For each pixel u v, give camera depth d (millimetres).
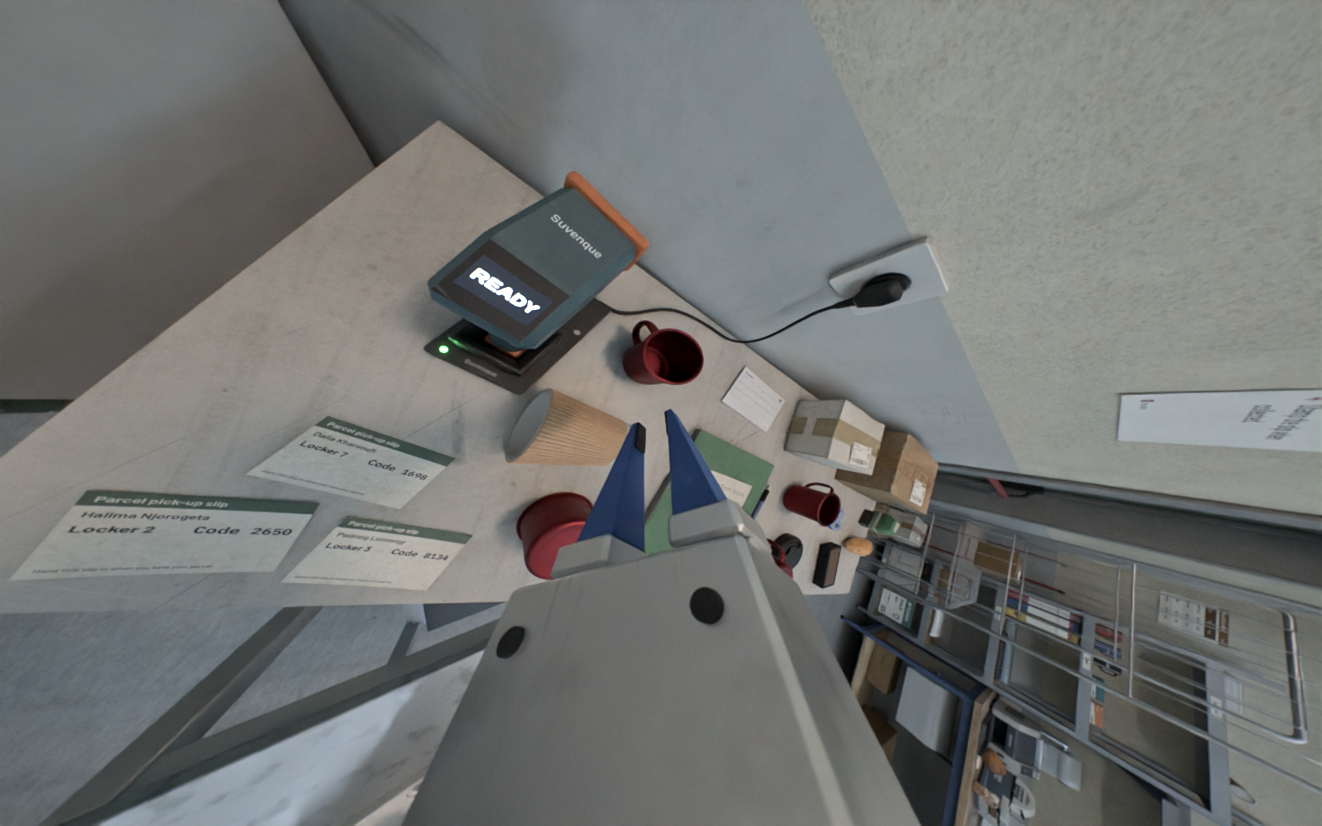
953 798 1683
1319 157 132
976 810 1831
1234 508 490
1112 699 1799
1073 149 154
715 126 197
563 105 215
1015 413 436
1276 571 846
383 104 264
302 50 220
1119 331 249
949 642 2398
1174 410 318
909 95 154
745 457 470
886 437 636
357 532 231
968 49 134
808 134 185
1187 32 114
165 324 260
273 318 203
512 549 296
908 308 301
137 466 177
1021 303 253
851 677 2701
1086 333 261
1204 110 130
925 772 2136
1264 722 1493
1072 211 180
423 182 244
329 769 246
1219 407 294
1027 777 1854
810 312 359
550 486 315
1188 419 325
